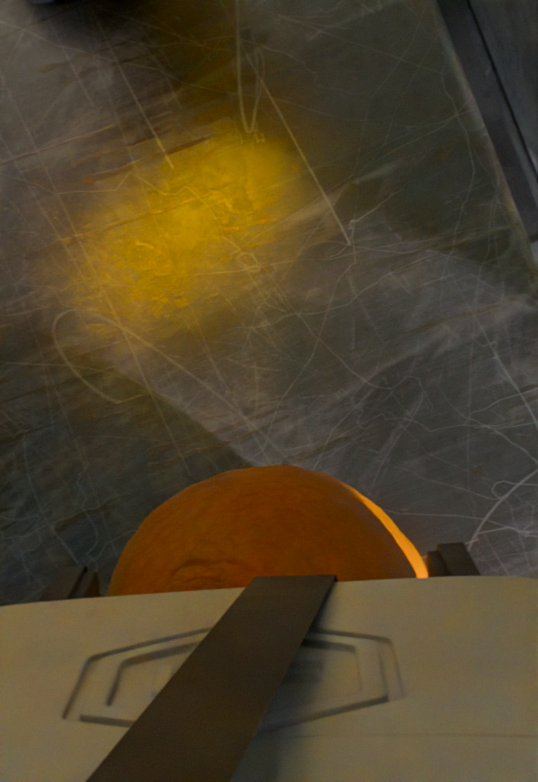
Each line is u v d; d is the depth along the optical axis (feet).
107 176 1.165
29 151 1.178
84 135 1.175
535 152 1.944
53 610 0.660
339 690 0.533
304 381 1.111
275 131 1.155
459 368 1.098
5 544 1.115
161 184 1.158
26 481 1.123
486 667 0.546
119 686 0.554
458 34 3.524
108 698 0.532
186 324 1.132
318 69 1.161
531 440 1.080
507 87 1.987
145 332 1.135
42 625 0.637
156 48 1.182
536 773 0.451
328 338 1.115
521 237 1.113
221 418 1.113
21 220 1.167
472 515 1.074
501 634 0.586
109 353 1.135
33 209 1.168
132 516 1.107
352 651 0.576
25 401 1.136
